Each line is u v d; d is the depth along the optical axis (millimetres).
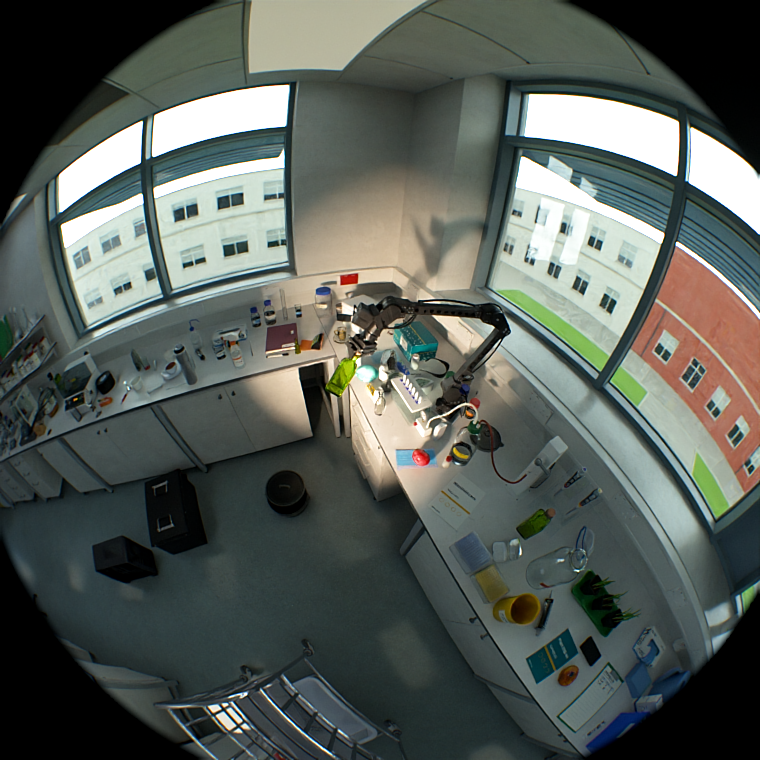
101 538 942
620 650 330
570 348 1320
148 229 1086
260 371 1389
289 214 1608
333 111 1041
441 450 1119
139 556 916
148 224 1062
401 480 1000
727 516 325
